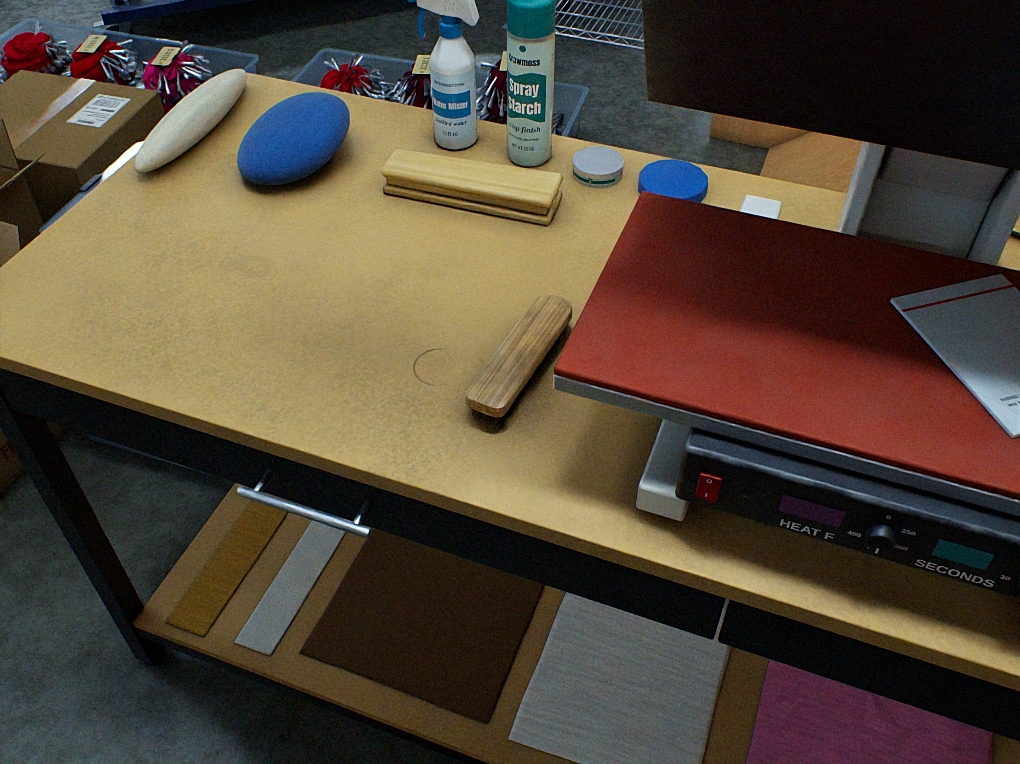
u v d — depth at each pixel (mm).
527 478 1005
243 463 1131
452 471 1012
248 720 1702
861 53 813
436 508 1043
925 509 818
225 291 1218
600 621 1656
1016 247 1275
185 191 1373
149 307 1197
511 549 1043
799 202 1348
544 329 1107
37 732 1688
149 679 1757
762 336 923
